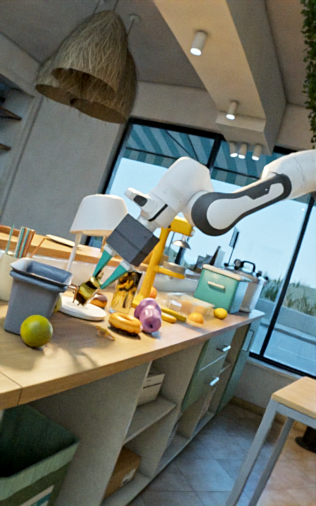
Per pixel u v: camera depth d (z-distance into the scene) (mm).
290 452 2670
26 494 867
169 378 1738
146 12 2816
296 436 3026
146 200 903
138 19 2925
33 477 867
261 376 3385
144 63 3786
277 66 2922
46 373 658
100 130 4403
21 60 4317
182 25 2080
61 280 969
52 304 798
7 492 781
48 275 966
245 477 917
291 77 3078
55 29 3540
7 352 685
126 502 1464
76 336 940
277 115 3372
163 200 907
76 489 1194
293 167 931
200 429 2476
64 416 1245
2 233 1227
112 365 843
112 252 956
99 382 1209
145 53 3552
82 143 4479
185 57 3386
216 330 1703
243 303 3020
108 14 2398
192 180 910
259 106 2846
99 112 3170
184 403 1707
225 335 2004
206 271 2505
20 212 4722
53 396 1271
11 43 4099
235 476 2127
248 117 3116
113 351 921
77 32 2338
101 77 2343
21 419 1147
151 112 4170
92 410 1207
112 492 1484
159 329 1341
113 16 2416
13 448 1143
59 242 1564
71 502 1195
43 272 965
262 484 1203
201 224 857
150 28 3050
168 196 910
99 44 2295
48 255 1318
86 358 808
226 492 1925
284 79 3157
